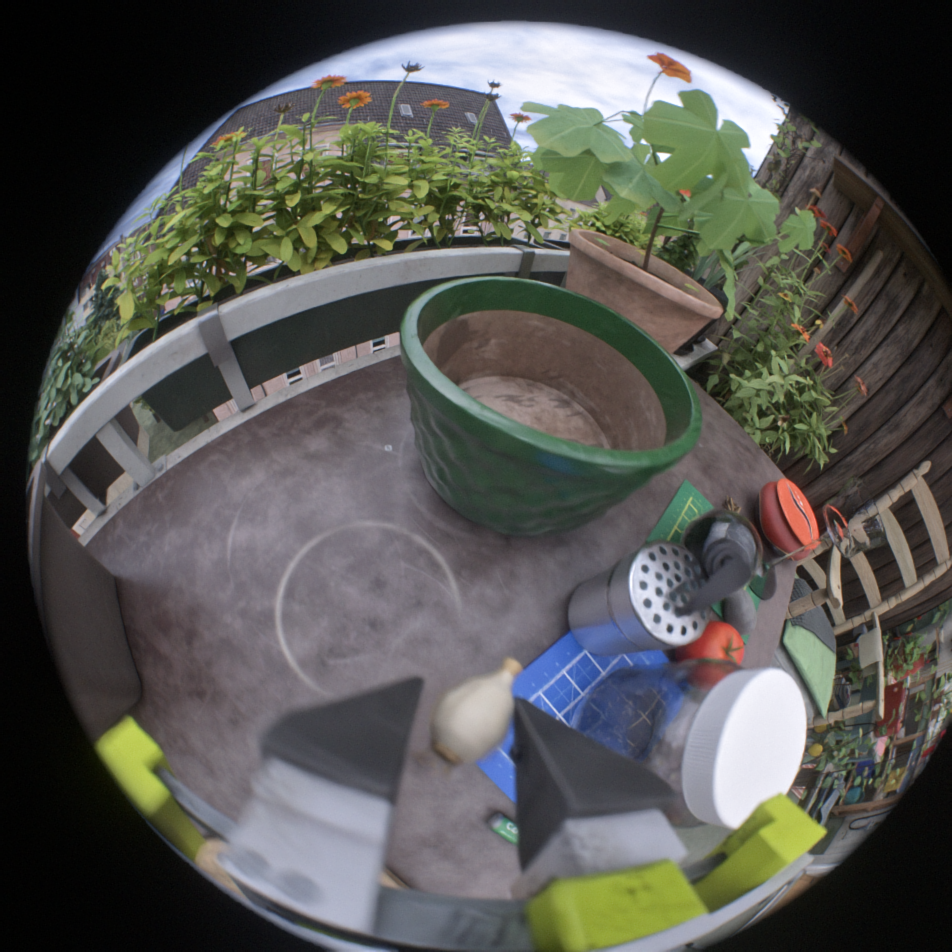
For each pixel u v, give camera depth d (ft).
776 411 2.329
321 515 0.763
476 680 0.297
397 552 0.775
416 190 0.862
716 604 0.930
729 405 2.057
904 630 3.607
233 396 0.946
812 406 2.044
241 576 0.614
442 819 0.464
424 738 0.566
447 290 0.709
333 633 0.630
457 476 0.689
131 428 0.711
